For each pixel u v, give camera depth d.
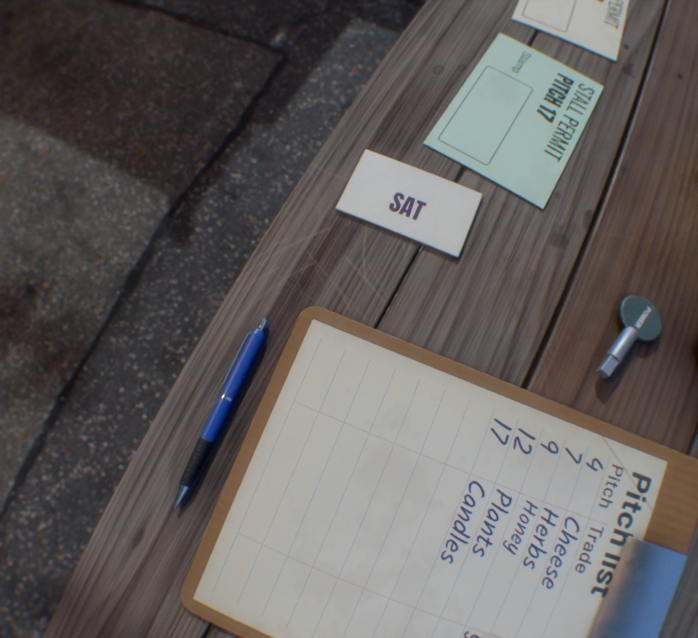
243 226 1.165
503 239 0.338
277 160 1.206
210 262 1.145
